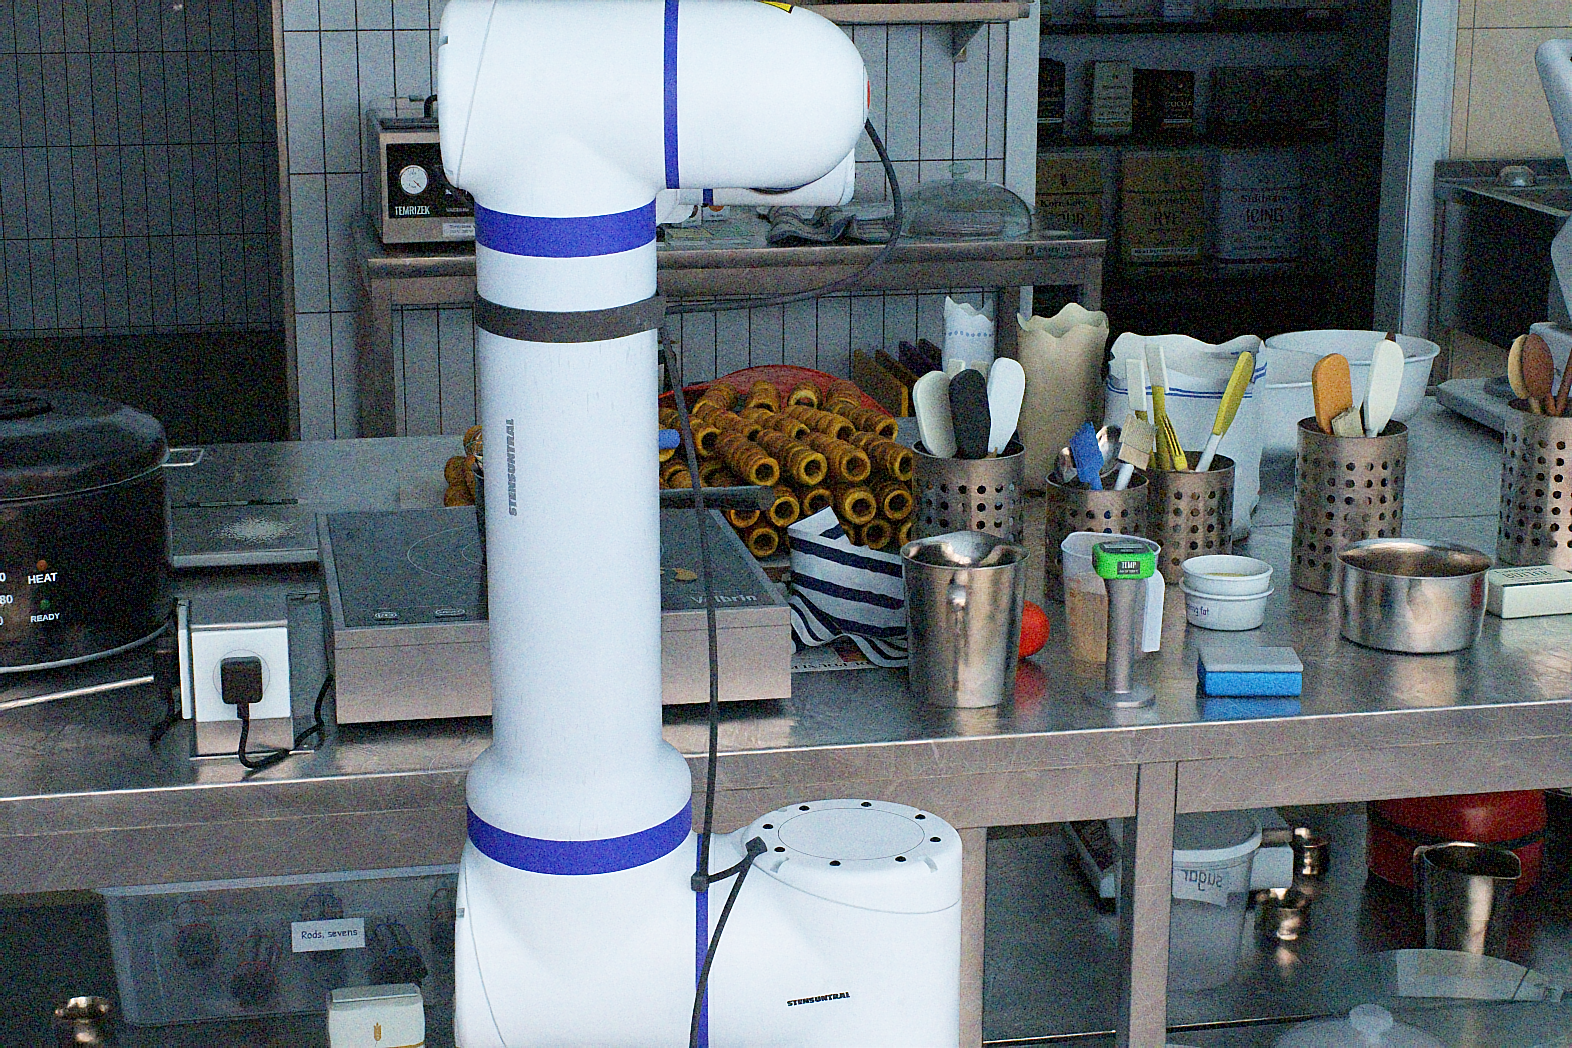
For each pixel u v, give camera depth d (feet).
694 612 8.563
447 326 19.975
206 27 29.756
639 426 5.917
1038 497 11.437
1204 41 31.977
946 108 20.300
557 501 5.892
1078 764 8.547
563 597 5.969
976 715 8.646
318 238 19.640
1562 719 8.841
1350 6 23.705
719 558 9.178
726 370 20.462
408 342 19.948
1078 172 30.639
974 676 8.679
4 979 11.910
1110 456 10.070
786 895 6.231
